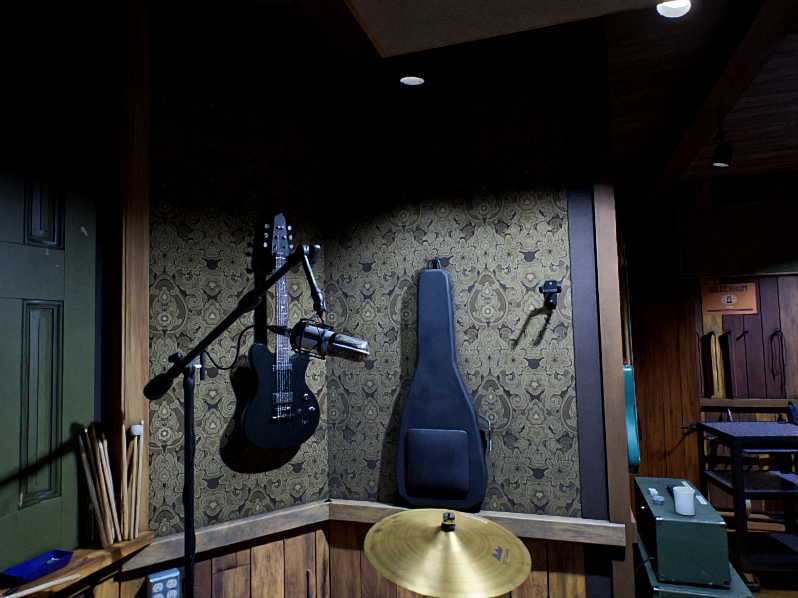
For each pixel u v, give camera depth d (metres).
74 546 1.731
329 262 2.407
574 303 2.068
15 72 1.611
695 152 3.727
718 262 5.137
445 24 1.472
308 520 2.234
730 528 4.642
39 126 1.687
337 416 2.357
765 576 3.752
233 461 2.119
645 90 3.204
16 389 1.571
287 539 2.224
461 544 1.307
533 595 2.062
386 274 2.320
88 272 1.827
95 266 1.923
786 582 3.658
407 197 2.308
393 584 2.233
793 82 3.150
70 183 1.775
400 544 1.316
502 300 2.160
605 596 1.981
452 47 2.280
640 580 2.489
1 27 1.576
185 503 1.671
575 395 2.055
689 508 2.124
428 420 2.168
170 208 2.044
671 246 5.320
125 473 1.848
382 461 2.282
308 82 2.428
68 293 1.750
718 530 2.045
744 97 3.343
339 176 2.414
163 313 2.004
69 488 1.722
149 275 1.985
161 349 1.992
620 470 1.965
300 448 2.288
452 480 2.101
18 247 1.596
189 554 1.662
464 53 2.262
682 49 2.736
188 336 2.051
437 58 2.299
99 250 1.943
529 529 2.033
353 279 2.367
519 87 2.183
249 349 2.110
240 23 2.257
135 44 2.005
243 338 2.176
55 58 1.761
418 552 1.278
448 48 2.286
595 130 2.054
